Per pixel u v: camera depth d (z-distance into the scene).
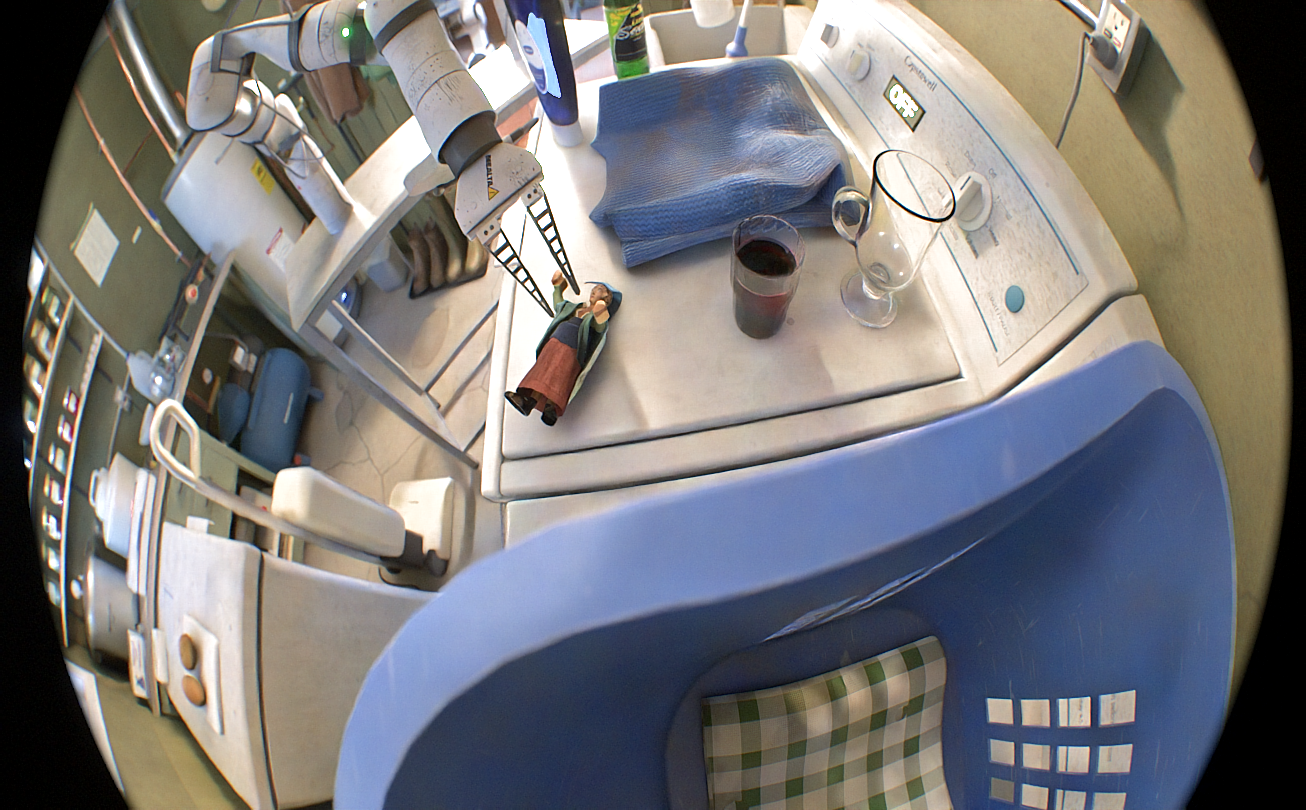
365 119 1.267
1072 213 0.197
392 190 0.702
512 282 0.454
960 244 0.339
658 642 0.096
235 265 0.957
